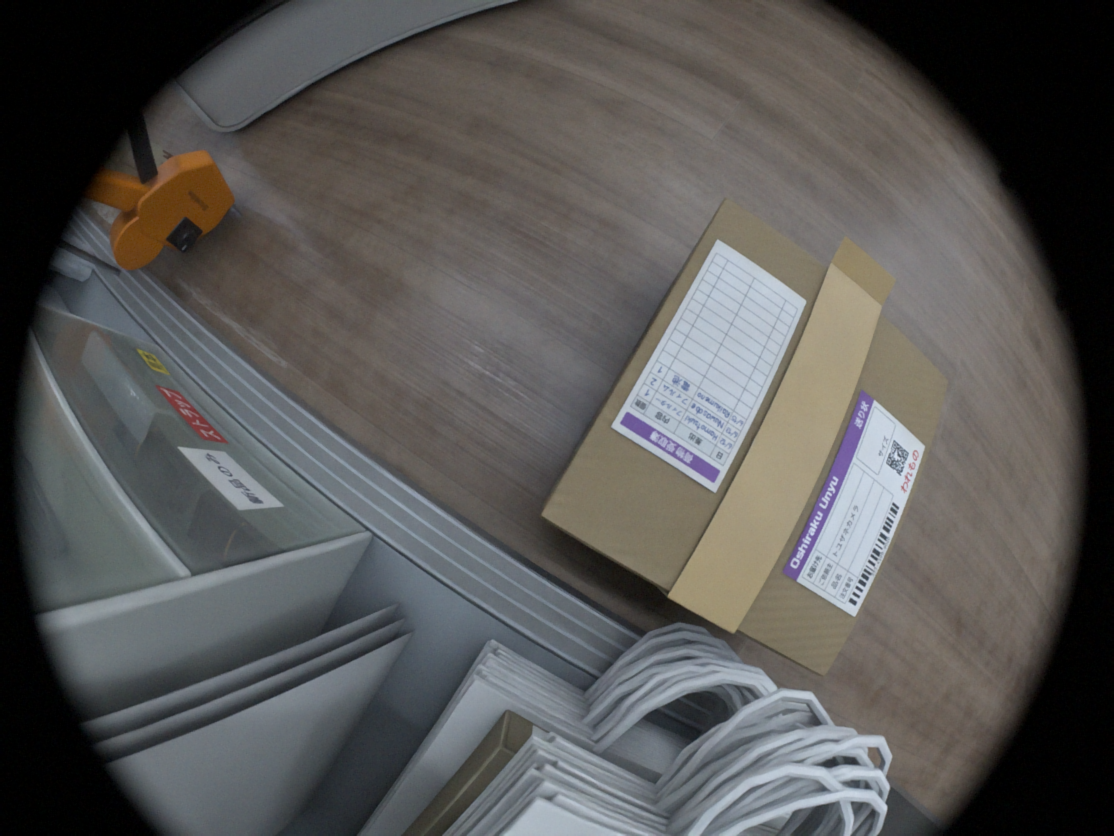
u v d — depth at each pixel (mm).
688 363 271
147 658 114
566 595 336
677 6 448
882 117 444
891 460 269
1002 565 421
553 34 444
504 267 431
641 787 196
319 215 433
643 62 442
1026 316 434
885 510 268
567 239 432
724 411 270
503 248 431
